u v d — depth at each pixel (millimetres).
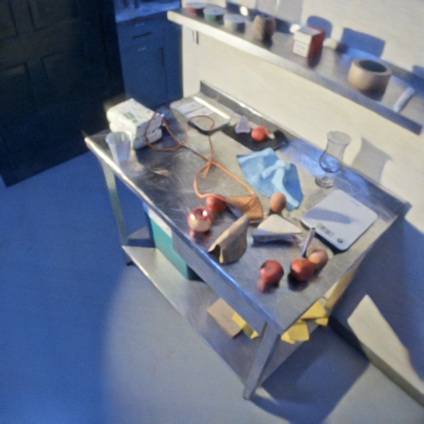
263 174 1228
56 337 1683
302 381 1588
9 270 1936
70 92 2307
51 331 1703
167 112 1522
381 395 1539
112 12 2202
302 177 1256
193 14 1225
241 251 996
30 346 1639
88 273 1954
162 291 1676
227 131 1431
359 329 1613
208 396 1530
